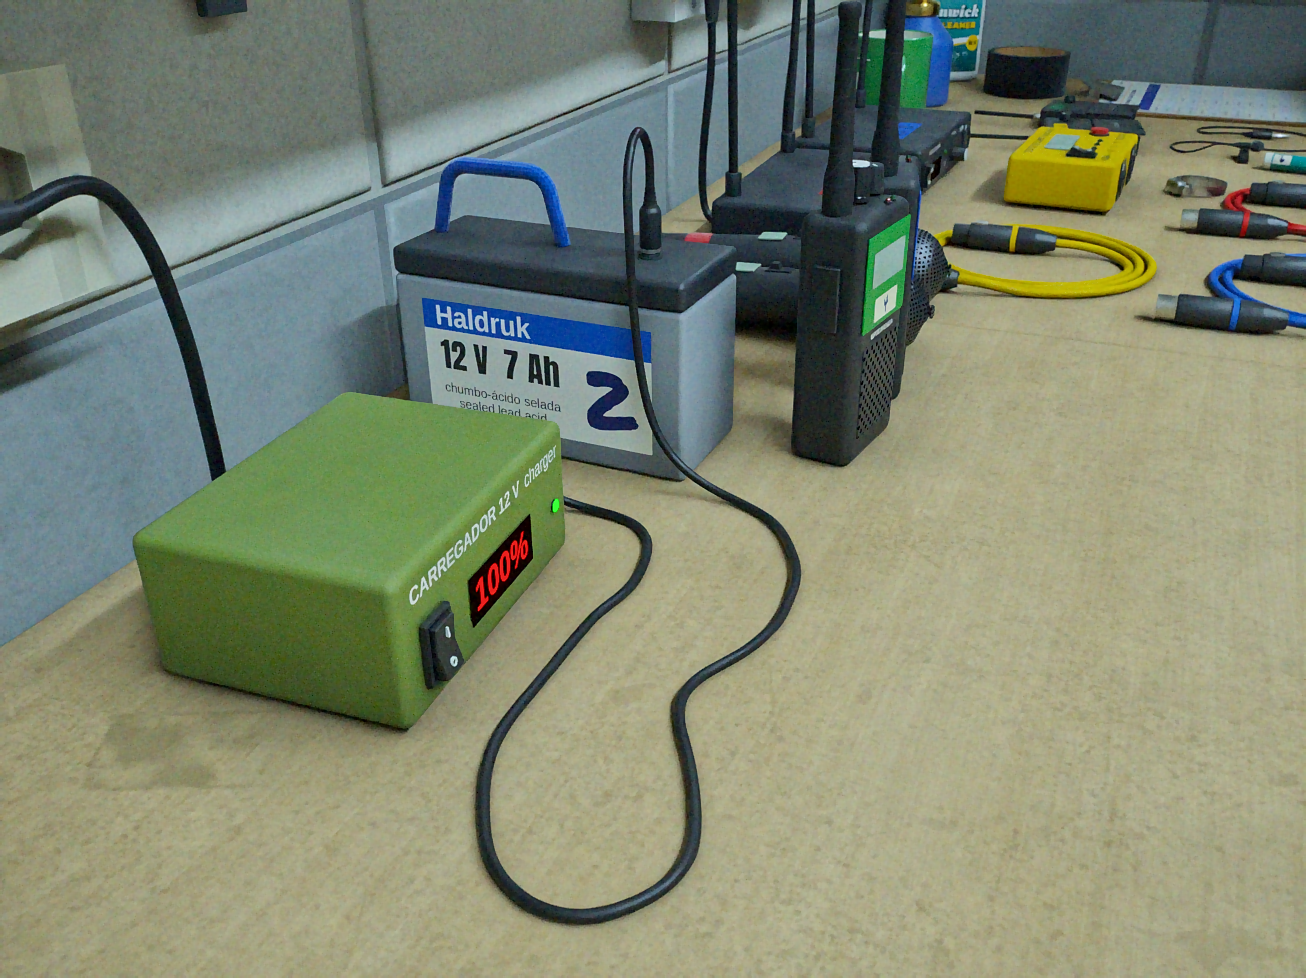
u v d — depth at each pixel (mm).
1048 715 394
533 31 728
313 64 549
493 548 421
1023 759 375
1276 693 403
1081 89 1466
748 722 392
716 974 304
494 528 420
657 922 319
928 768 372
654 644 432
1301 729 386
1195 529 502
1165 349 688
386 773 372
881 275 524
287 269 557
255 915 322
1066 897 325
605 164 858
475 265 539
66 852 344
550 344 540
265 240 545
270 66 522
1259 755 376
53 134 385
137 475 492
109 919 321
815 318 525
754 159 1138
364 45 586
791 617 447
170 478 510
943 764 373
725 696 405
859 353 529
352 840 347
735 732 388
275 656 388
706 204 931
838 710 398
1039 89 1401
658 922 319
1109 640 432
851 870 334
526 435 451
